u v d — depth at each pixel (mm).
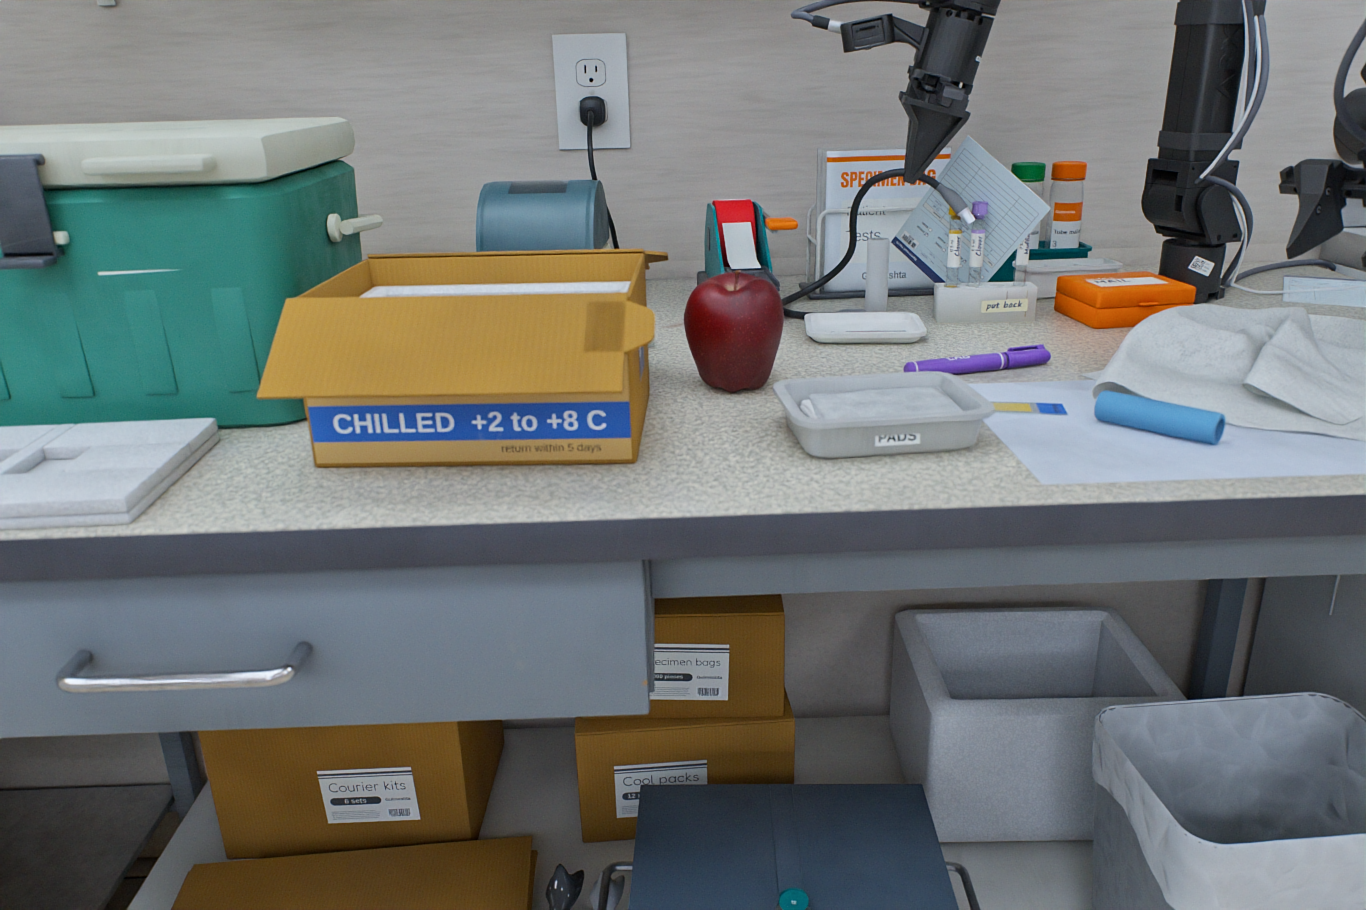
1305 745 1046
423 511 606
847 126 1211
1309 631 1324
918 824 999
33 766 1495
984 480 630
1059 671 1382
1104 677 1348
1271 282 1154
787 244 1258
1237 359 788
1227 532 607
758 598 1188
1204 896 861
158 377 737
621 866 1029
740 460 672
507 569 617
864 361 889
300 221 748
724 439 711
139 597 617
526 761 1392
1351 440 678
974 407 685
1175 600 1448
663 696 1195
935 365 832
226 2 1147
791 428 713
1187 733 1034
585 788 1211
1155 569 655
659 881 937
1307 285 1128
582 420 660
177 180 692
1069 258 1169
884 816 1011
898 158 1089
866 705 1496
